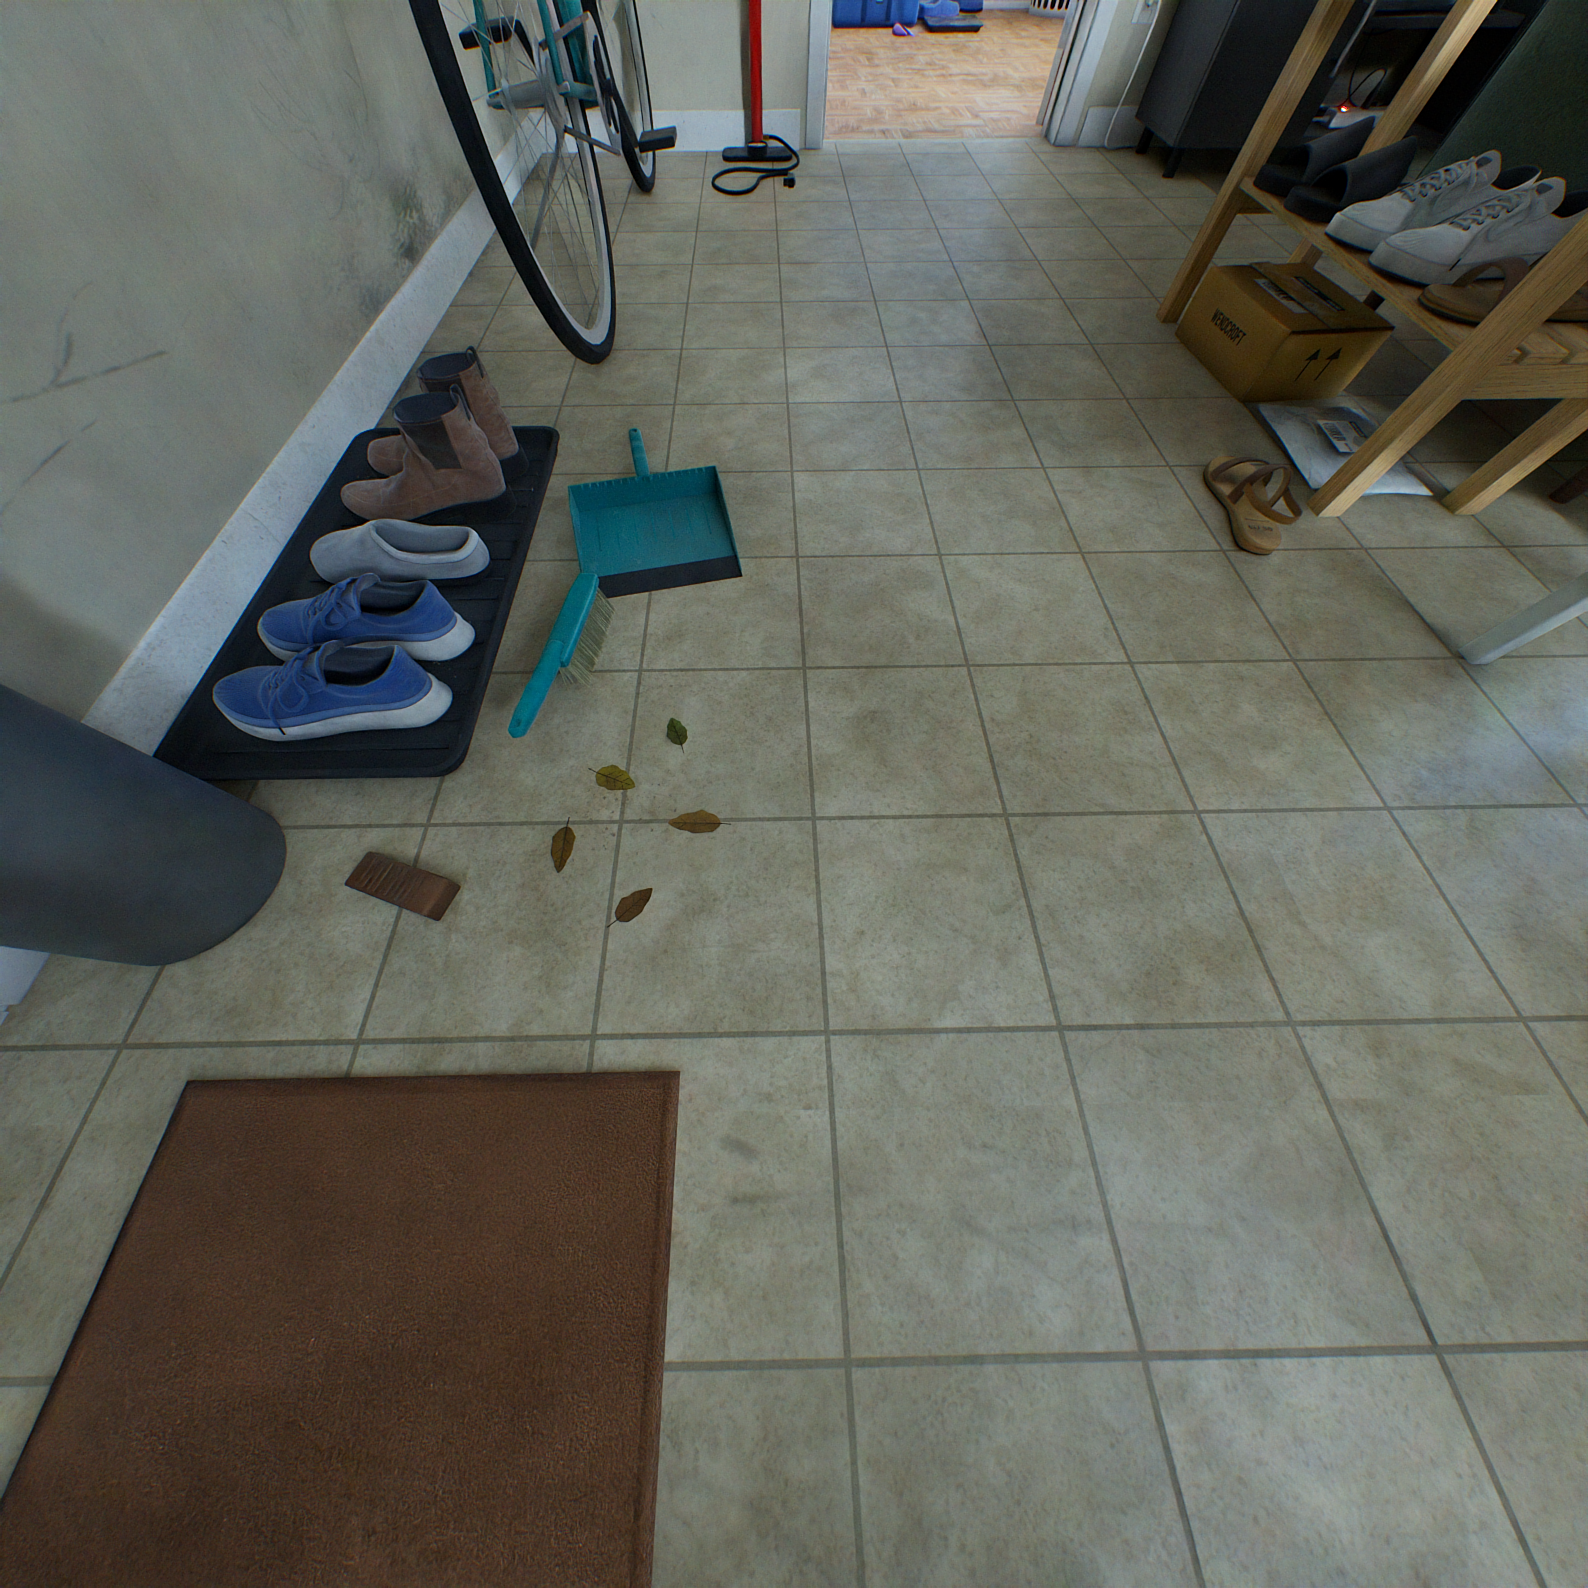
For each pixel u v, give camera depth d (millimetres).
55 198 558
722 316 1210
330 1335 397
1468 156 938
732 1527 356
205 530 703
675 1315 406
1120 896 562
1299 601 769
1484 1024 501
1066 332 1167
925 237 1430
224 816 522
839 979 523
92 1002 515
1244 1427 377
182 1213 432
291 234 840
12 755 370
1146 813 608
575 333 923
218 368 723
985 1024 503
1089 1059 488
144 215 639
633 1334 397
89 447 583
